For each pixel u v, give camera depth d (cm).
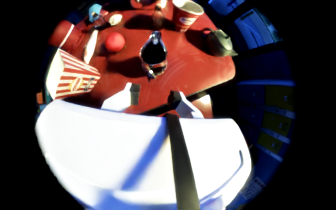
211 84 23.7
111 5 11.5
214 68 23.1
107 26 15.4
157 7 9.5
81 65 10.0
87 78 13.5
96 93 19.4
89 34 14.2
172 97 8.4
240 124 101.8
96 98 19.6
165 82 21.8
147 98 21.9
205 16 19.1
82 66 10.4
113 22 13.9
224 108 112.3
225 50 16.6
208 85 23.6
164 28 19.0
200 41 21.1
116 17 12.9
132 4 12.1
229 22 59.5
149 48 12.2
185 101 7.9
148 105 22.2
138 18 16.9
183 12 10.1
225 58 23.2
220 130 5.0
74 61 7.5
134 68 20.2
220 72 23.6
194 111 7.1
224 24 72.5
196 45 21.2
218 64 23.1
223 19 65.3
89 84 16.0
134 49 19.2
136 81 20.8
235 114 115.3
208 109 57.2
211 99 105.9
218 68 23.3
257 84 52.9
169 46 20.4
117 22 15.2
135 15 16.4
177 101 8.1
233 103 114.6
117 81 20.0
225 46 15.5
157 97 22.2
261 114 52.8
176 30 19.0
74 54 14.3
